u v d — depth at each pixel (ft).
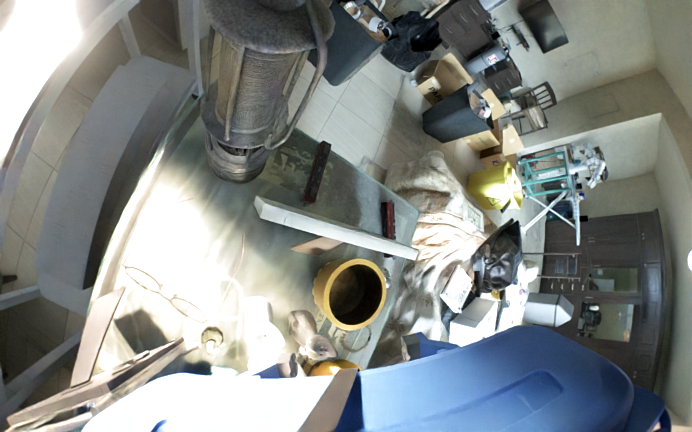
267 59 0.330
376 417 0.175
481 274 3.276
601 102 5.687
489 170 6.003
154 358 0.482
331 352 0.774
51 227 1.213
